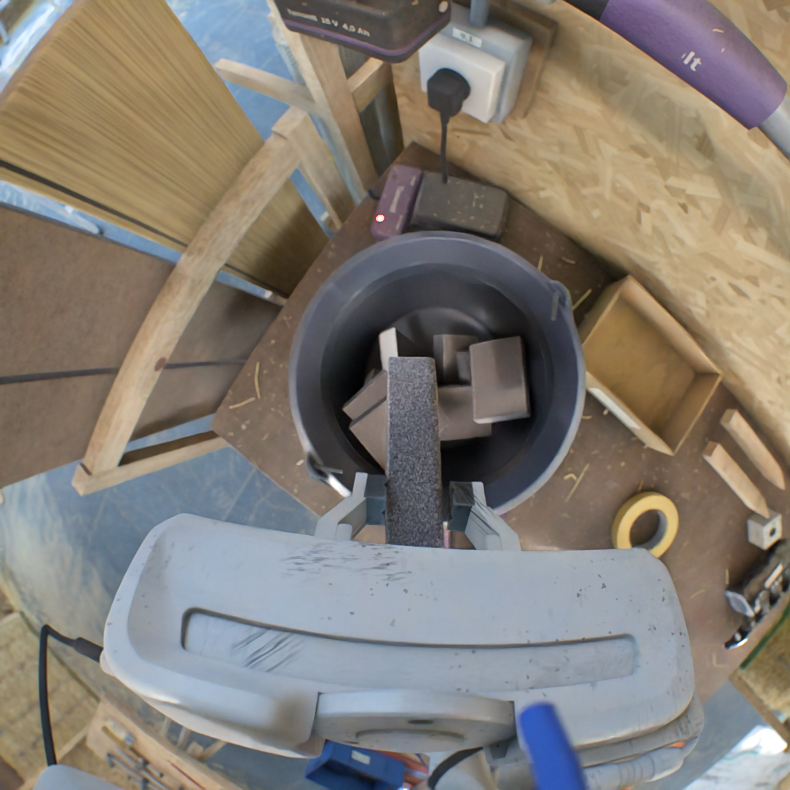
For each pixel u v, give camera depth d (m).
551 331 0.413
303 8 0.179
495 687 0.090
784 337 0.353
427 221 0.503
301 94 0.479
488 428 0.537
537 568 0.125
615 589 0.116
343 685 0.087
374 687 0.090
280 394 0.651
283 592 0.111
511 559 0.129
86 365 0.398
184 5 1.439
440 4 0.177
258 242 0.632
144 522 1.575
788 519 0.568
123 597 0.093
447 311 0.617
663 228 0.400
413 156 0.611
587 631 0.102
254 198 0.471
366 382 0.576
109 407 0.482
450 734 0.080
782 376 0.413
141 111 0.241
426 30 0.193
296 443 0.653
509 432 0.530
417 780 1.428
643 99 0.249
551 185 0.498
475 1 0.218
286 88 0.481
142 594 0.096
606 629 0.102
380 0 0.161
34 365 0.305
